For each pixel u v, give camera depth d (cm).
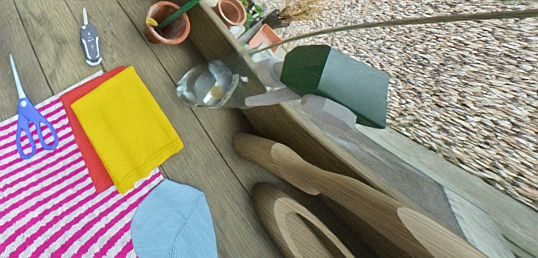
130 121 29.4
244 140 26.7
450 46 124.8
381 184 20.0
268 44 123.4
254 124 28.9
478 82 115.1
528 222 89.5
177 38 31.9
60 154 28.5
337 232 24.4
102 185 25.0
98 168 26.4
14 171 26.9
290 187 25.7
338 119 10.6
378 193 17.5
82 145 28.0
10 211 24.1
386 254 23.2
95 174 25.7
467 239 60.3
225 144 28.4
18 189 25.6
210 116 31.0
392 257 22.9
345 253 22.3
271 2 143.1
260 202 24.0
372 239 23.3
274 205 23.2
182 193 24.3
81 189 25.7
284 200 23.5
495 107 108.5
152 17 36.7
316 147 21.9
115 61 37.0
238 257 22.6
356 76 12.1
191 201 23.8
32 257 22.0
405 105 105.5
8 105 32.8
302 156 23.9
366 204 17.3
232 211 24.3
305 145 22.8
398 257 22.4
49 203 24.7
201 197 24.8
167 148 27.6
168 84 34.5
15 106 32.8
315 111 11.2
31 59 37.3
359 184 18.0
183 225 22.9
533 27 132.7
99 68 36.4
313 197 25.5
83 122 29.1
